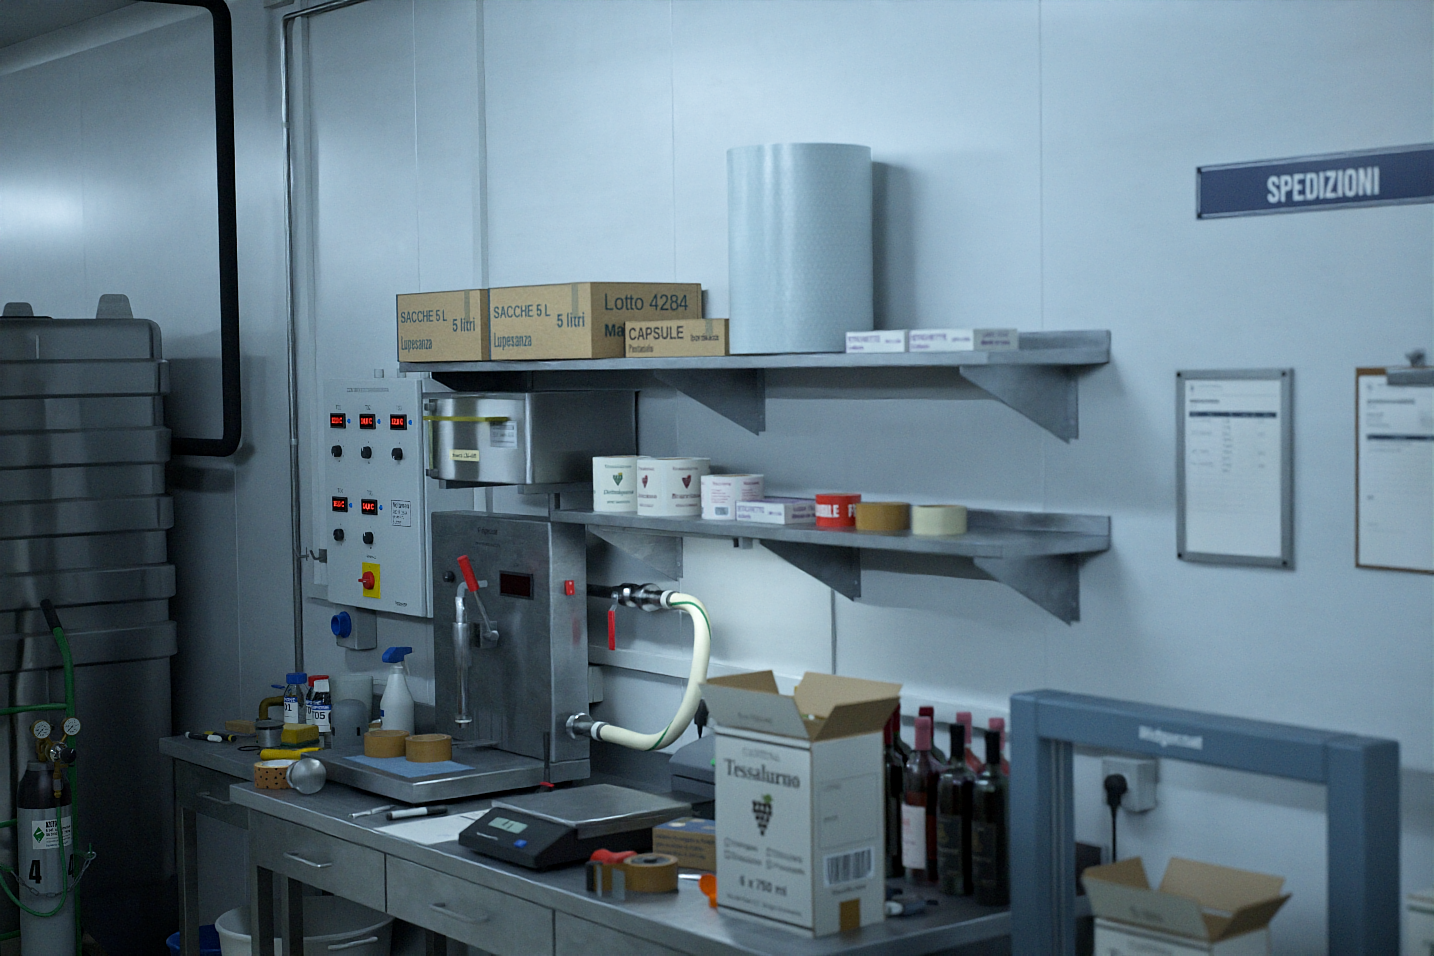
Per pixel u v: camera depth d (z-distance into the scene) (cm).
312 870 489.3
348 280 620.5
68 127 774.4
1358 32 355.3
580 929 406.7
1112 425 399.8
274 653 665.8
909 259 440.0
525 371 549.8
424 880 450.7
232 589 686.6
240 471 678.9
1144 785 393.3
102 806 644.8
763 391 477.2
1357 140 356.3
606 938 400.1
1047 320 411.3
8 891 589.7
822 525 433.6
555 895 410.0
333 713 557.5
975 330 394.6
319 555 639.4
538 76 541.4
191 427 705.2
